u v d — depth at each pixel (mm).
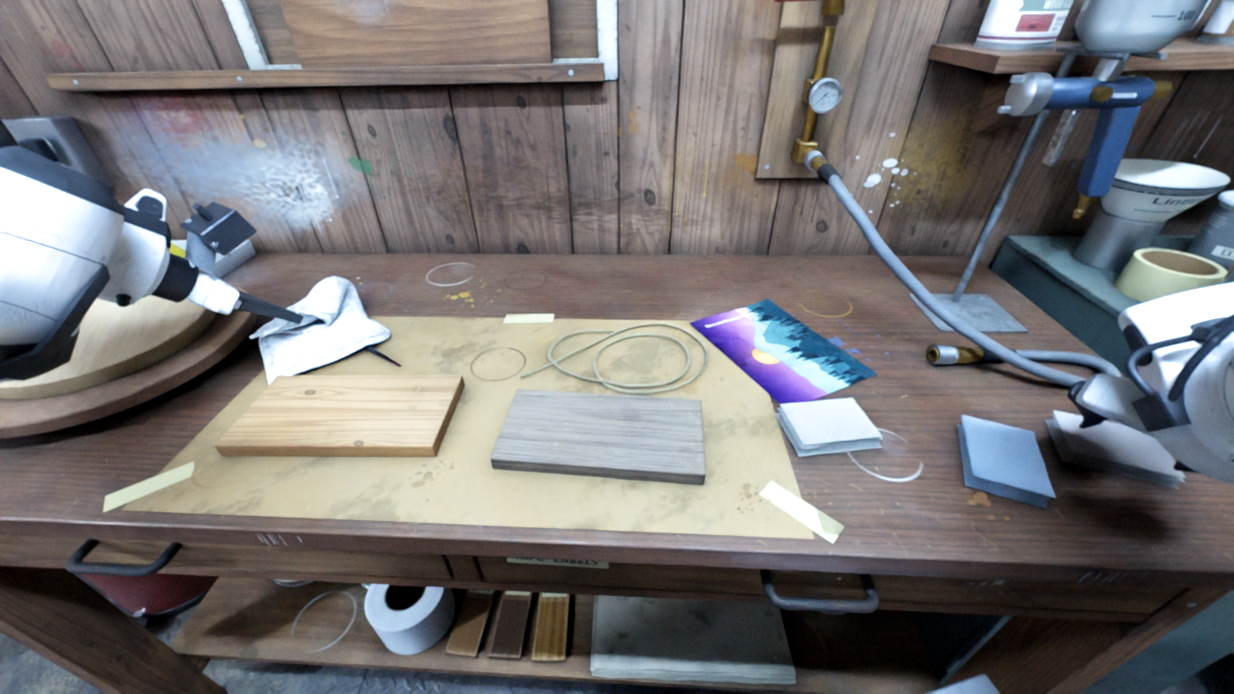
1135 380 312
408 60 744
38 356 370
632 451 498
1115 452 480
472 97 785
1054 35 601
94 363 574
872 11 676
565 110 788
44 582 752
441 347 686
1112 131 532
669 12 701
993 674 724
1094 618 515
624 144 813
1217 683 1066
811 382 604
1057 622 616
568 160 835
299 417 551
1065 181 805
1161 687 974
